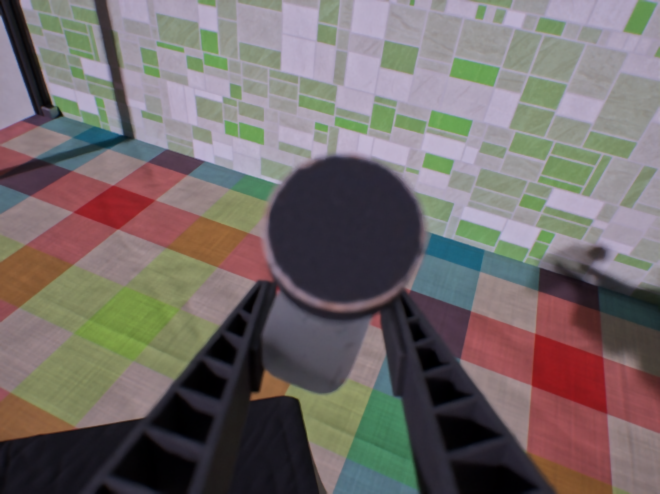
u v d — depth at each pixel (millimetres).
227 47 582
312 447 390
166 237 574
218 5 552
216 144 688
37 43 705
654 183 482
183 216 608
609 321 536
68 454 364
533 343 500
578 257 569
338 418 412
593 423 432
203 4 559
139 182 657
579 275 583
